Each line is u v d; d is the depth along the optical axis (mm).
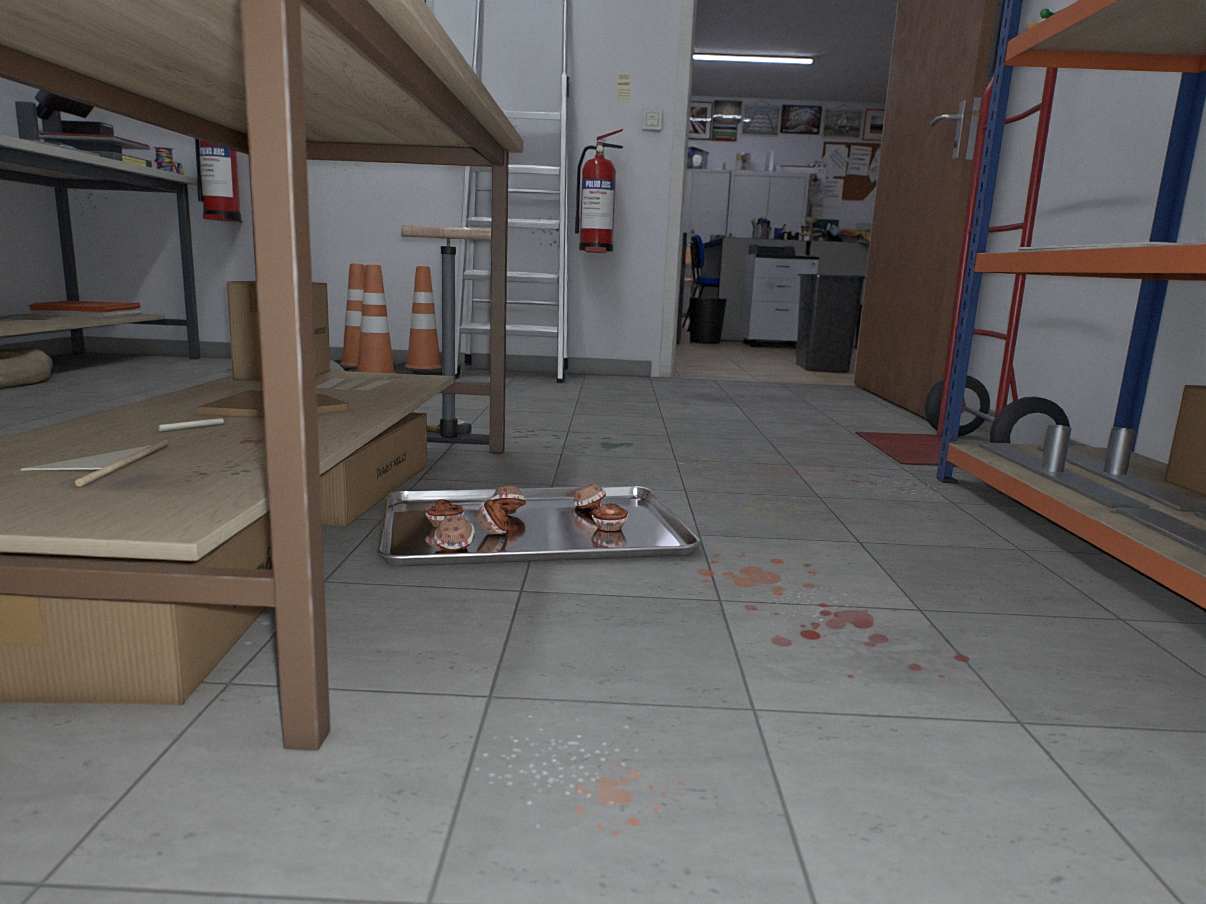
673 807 718
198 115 1598
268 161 651
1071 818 726
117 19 954
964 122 2585
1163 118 1853
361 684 904
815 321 4069
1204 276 1693
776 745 820
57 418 2240
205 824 673
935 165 2808
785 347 5471
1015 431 2038
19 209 3298
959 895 629
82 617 819
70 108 3176
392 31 935
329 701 867
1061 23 1496
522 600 1150
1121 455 1609
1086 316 2121
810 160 8705
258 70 636
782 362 4502
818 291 4029
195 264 3593
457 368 3328
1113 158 2035
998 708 910
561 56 3357
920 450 2259
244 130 1766
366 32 842
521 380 3364
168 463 1061
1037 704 922
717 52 6864
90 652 829
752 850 669
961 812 728
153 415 1367
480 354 3647
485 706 870
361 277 3408
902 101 3169
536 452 2070
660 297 3577
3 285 3230
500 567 1272
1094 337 2081
